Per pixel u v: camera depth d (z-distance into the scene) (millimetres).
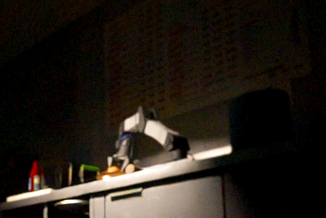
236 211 1200
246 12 2086
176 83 2334
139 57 2555
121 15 2713
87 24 2960
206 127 2177
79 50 2986
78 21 3036
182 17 2363
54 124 3081
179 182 1348
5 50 3466
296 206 1086
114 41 2728
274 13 1983
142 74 2520
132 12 2646
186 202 1320
